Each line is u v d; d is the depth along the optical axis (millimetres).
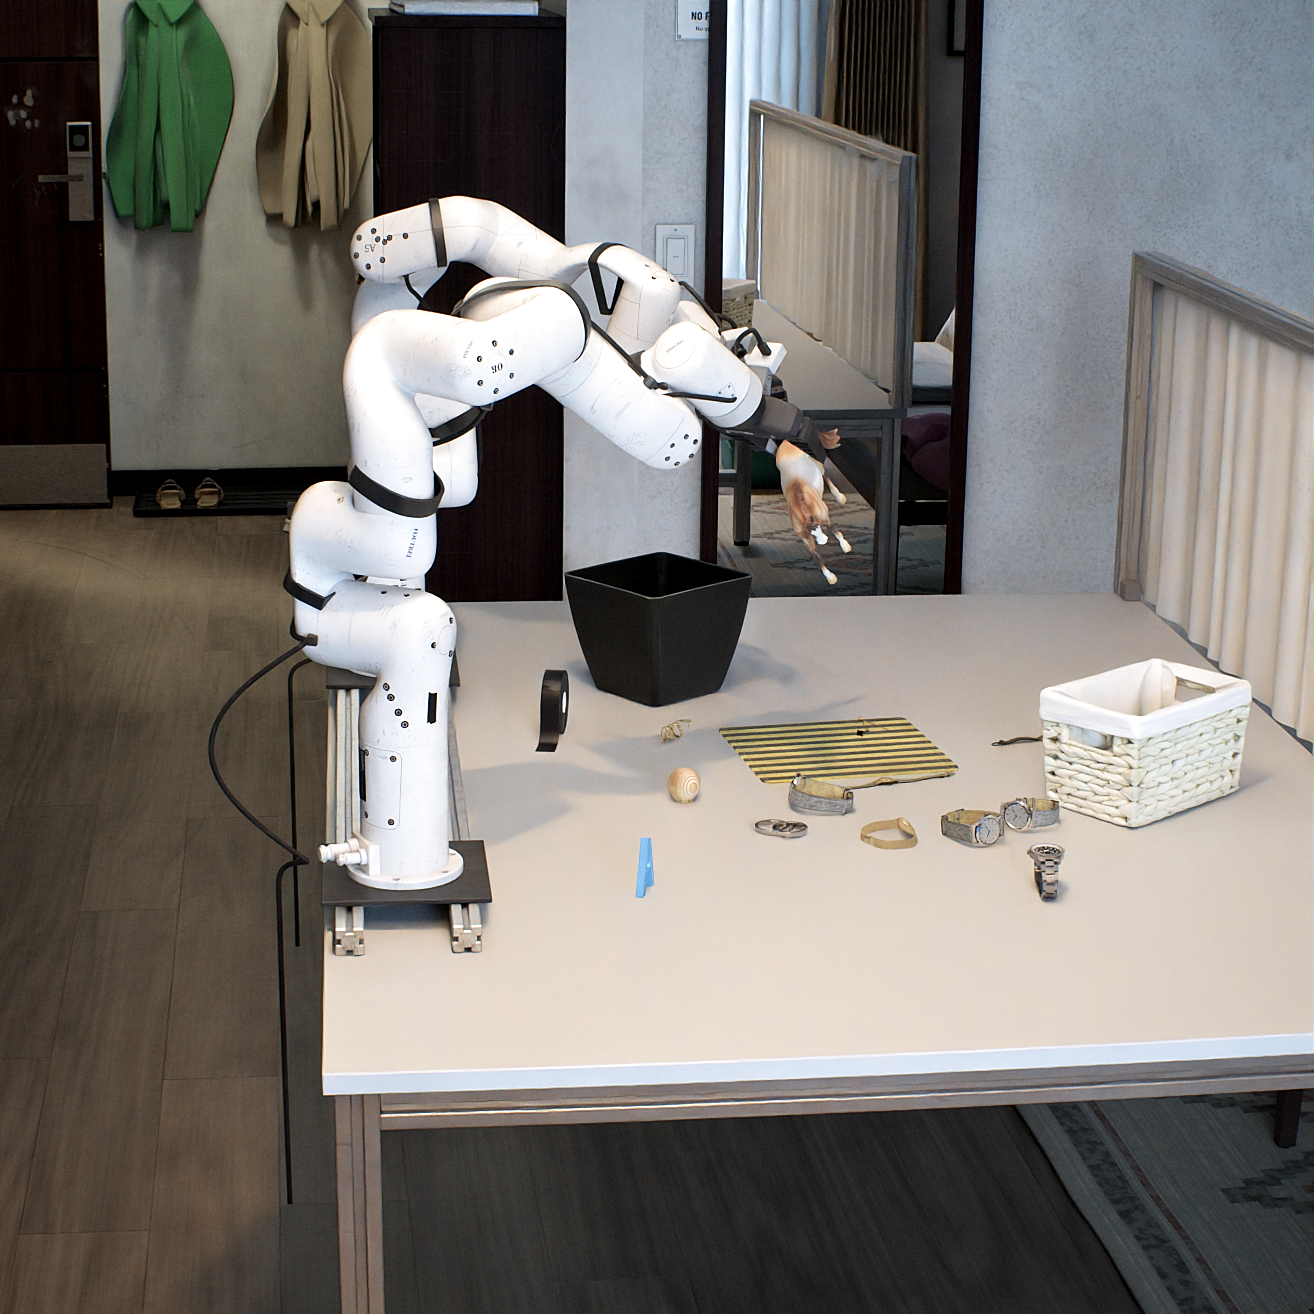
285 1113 2910
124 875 4884
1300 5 4809
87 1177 3708
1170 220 4883
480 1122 2462
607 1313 3375
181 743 5662
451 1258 3509
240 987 4388
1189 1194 3695
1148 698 3283
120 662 6257
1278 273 4940
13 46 7448
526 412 4830
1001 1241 3574
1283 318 3395
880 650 3845
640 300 3305
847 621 3999
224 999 4338
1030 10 4742
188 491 8023
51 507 7849
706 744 3402
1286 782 3279
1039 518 5000
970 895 2890
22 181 7552
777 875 2944
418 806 2776
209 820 5189
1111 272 4893
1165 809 3132
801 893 2890
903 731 3459
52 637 6459
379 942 2734
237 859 4980
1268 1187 3715
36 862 4939
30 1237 3530
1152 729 3071
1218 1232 3584
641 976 2658
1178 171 4860
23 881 4841
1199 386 3879
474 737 3415
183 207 7661
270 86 7760
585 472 4853
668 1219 3628
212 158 7782
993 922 2813
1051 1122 3913
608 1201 3678
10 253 7602
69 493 7809
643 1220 3624
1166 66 4804
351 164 7837
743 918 2816
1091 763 3129
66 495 7809
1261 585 3599
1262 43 4818
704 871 2953
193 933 4616
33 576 7042
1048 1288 3447
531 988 2624
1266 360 3558
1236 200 4890
